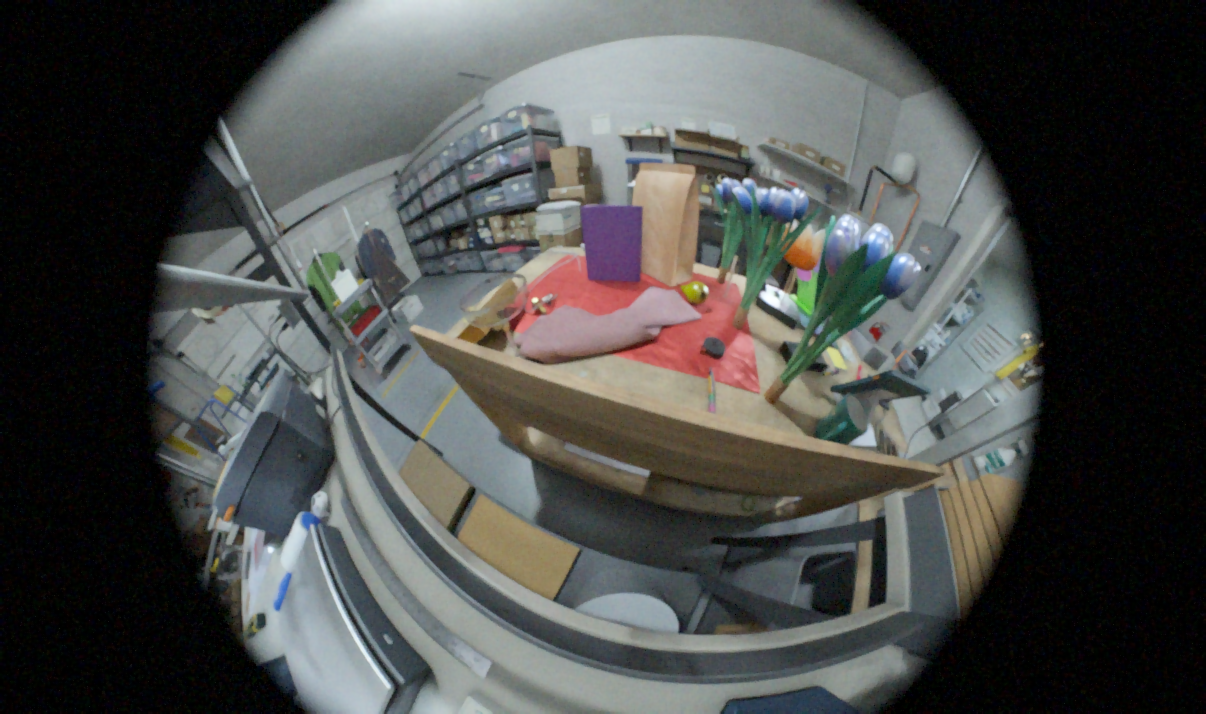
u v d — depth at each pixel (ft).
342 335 6.545
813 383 1.002
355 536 0.284
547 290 1.881
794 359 0.740
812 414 0.861
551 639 0.184
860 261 0.207
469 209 6.565
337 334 6.155
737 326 1.380
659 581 1.550
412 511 0.443
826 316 0.470
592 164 5.278
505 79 2.485
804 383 1.017
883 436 0.510
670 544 2.339
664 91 2.509
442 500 2.118
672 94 2.524
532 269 2.268
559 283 1.952
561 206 4.913
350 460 0.517
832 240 0.274
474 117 4.081
